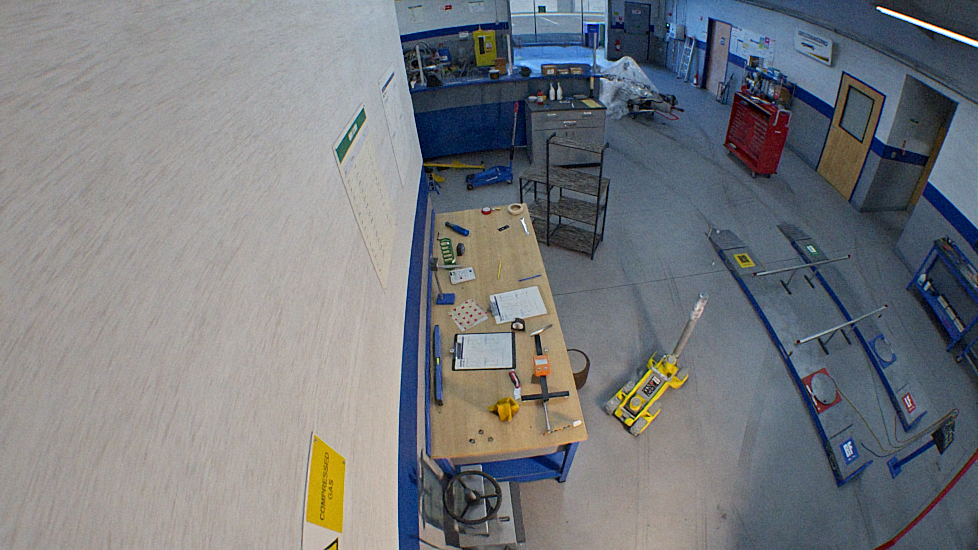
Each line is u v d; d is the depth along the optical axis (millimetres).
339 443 697
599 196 3053
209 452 316
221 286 410
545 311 2020
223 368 388
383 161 1405
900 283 2829
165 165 296
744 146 4637
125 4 161
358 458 775
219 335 392
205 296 373
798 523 1530
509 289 2162
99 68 159
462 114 4839
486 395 1690
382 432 986
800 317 2795
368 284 1088
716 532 1690
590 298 3243
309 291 692
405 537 937
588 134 4531
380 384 1056
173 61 275
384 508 847
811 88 4350
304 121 700
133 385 223
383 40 1458
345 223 941
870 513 1306
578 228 3834
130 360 227
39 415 99
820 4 3223
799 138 5103
